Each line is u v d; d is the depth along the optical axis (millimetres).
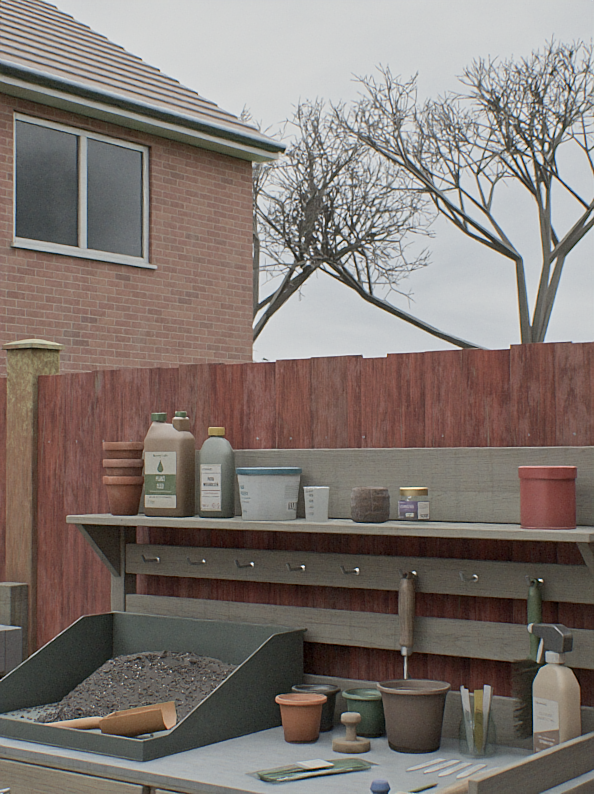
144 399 3311
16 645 3395
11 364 3561
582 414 2608
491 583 2617
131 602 3190
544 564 2551
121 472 3087
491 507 2645
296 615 2897
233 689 2664
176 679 2886
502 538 2438
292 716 2604
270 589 3055
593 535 2350
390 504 2719
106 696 2939
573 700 2382
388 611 2868
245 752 2536
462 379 2776
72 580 3430
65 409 3460
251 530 3084
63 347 3590
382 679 2868
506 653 2592
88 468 3419
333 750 2542
